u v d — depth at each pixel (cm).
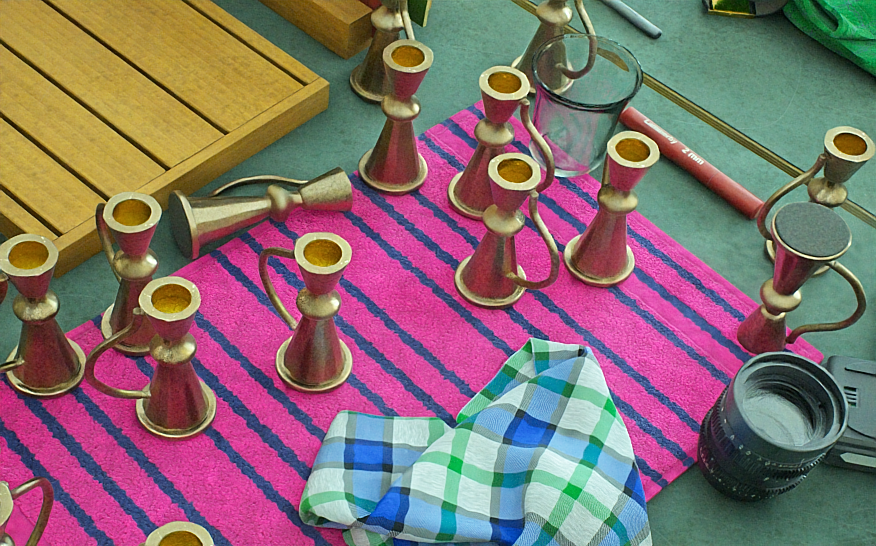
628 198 102.2
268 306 103.2
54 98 110.8
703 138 118.9
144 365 99.0
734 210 114.1
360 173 111.3
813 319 107.8
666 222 112.6
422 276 106.2
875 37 125.7
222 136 110.0
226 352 100.3
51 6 118.1
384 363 101.0
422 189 111.7
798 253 94.9
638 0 129.2
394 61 104.5
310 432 96.8
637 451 98.4
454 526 90.8
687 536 95.1
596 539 91.6
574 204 112.3
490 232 101.5
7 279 88.2
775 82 124.1
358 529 90.0
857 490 98.6
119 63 113.9
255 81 114.1
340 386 99.1
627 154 100.8
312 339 96.0
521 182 98.2
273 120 111.9
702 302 107.2
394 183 110.6
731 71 124.4
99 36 115.7
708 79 123.5
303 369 97.9
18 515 90.9
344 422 96.8
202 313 102.3
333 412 98.0
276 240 107.1
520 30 125.2
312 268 90.0
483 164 107.4
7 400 96.2
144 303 87.1
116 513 91.6
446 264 107.2
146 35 116.2
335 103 117.4
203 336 101.0
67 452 94.1
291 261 105.9
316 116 116.2
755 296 108.7
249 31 117.7
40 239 89.4
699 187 115.3
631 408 100.6
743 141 120.1
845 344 106.6
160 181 106.5
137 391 93.9
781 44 127.3
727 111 121.2
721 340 105.1
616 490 94.2
